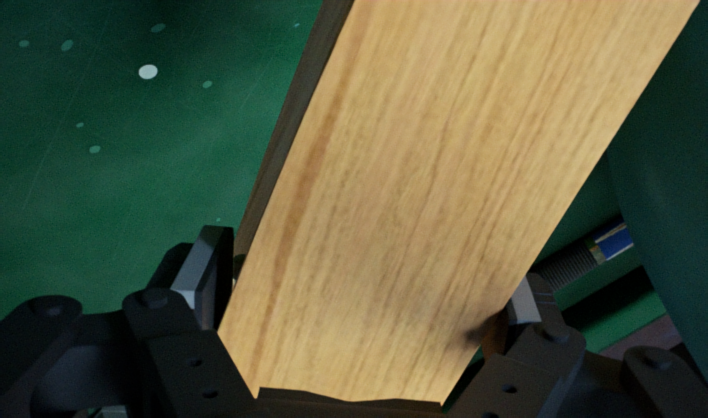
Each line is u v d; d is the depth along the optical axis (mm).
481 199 157
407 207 160
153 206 438
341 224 163
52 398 151
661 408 139
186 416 117
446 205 159
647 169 416
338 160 156
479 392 129
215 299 181
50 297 152
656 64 141
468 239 162
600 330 737
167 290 161
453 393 776
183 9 348
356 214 162
